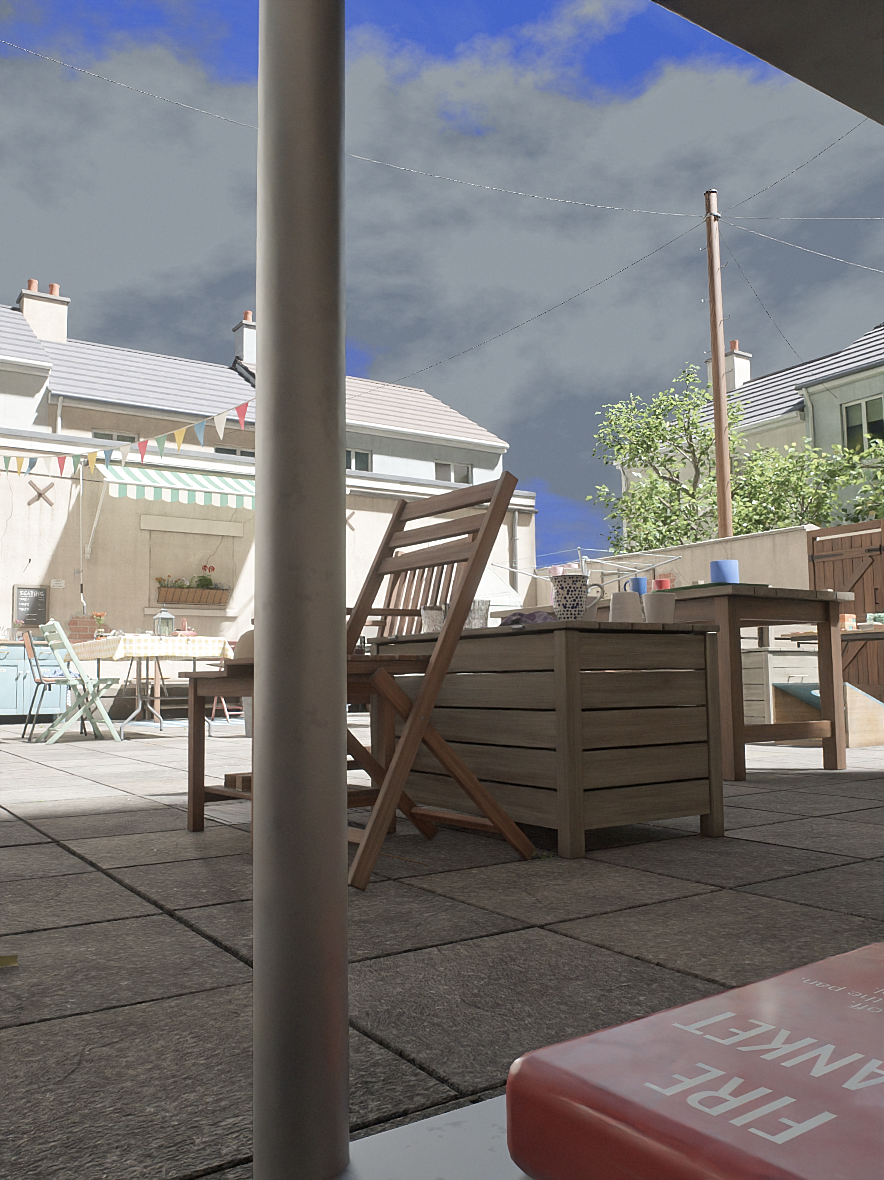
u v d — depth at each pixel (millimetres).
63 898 1840
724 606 3794
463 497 2290
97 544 10893
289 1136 357
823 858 2130
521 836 2144
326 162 397
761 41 636
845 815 2775
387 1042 1086
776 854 2189
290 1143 357
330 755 376
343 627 389
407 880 1966
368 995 1248
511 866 2098
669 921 1605
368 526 12878
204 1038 1100
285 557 377
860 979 446
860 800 3099
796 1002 417
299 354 384
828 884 1865
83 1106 922
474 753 2497
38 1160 816
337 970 371
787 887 1846
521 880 1952
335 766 377
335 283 396
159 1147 839
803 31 626
